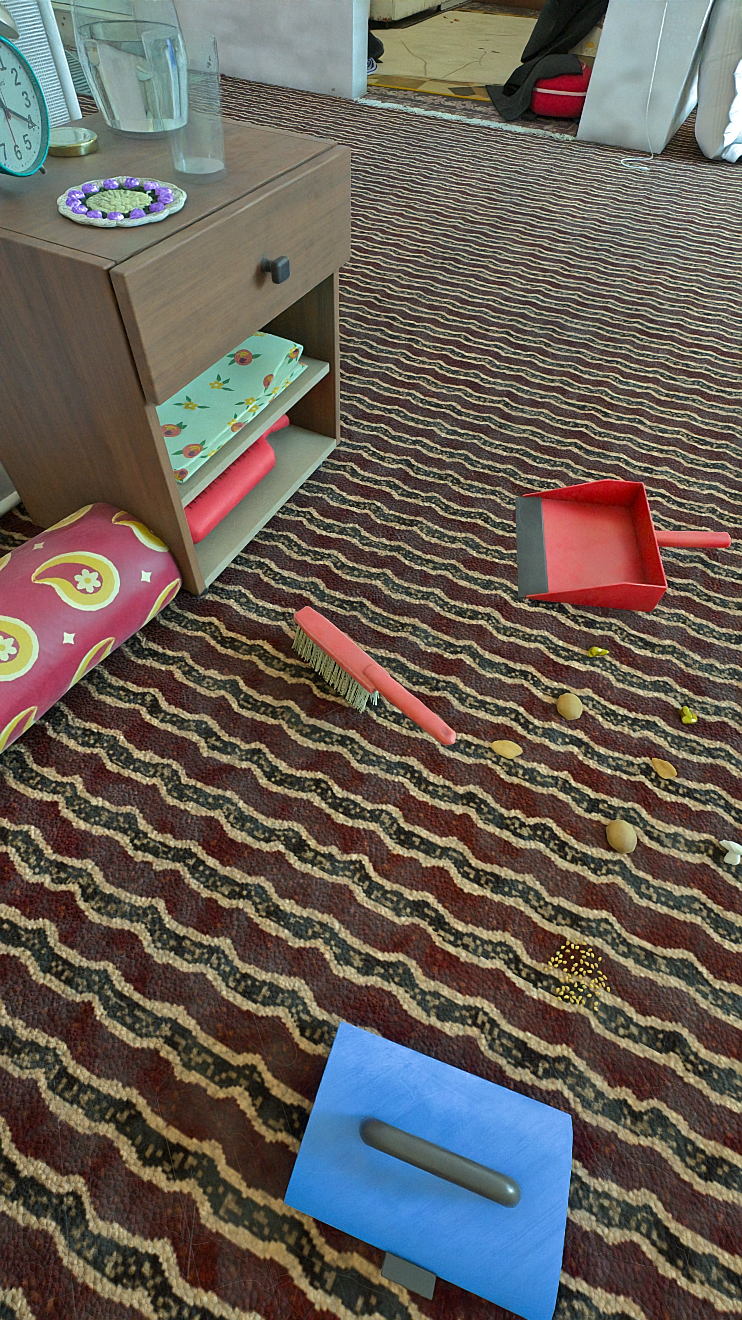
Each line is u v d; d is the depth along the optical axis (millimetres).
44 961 618
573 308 1512
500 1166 487
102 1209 511
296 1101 557
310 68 2564
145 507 761
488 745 780
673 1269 501
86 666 762
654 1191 529
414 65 2909
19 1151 531
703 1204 525
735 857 693
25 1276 487
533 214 1873
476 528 1024
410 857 692
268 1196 519
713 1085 575
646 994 618
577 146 2288
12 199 604
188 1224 507
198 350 638
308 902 659
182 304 594
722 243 1782
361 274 1588
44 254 542
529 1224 468
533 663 860
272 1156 534
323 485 1077
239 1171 528
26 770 739
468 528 1023
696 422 1232
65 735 769
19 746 758
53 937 631
